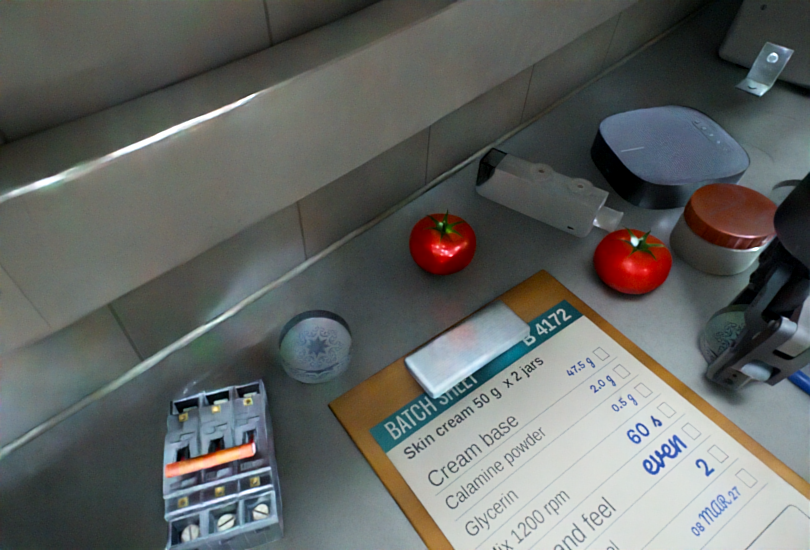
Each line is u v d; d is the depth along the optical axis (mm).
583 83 708
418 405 423
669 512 382
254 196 369
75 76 297
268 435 369
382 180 526
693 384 449
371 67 378
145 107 315
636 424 420
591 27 558
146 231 328
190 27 322
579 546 367
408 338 468
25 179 275
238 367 448
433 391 419
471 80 466
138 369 441
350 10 392
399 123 431
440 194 583
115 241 318
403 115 429
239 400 376
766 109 682
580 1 517
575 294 503
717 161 572
